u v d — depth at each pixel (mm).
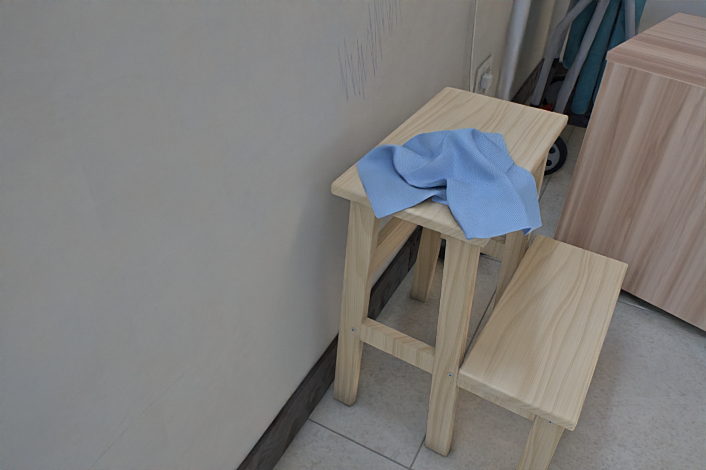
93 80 406
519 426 1008
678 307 1181
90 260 455
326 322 975
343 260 957
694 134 1014
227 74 536
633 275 1223
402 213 693
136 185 475
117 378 529
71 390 480
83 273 453
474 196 700
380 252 866
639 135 1084
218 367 691
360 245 793
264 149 634
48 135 387
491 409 1035
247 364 757
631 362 1129
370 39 789
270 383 843
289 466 939
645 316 1232
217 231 601
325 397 1049
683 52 1062
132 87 439
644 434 1000
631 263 1214
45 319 433
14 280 398
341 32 709
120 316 507
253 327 740
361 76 800
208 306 629
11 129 362
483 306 1246
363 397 1050
